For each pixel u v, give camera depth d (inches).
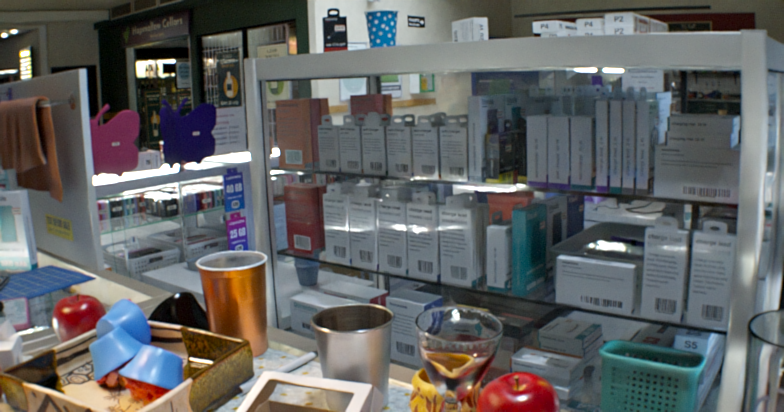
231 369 27.56
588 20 47.11
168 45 575.60
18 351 28.58
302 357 31.22
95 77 523.47
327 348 25.47
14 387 24.43
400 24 425.43
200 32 437.22
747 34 34.08
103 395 26.42
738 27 420.00
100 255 49.12
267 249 64.72
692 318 40.90
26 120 47.74
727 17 423.85
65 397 22.97
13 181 59.47
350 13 388.60
